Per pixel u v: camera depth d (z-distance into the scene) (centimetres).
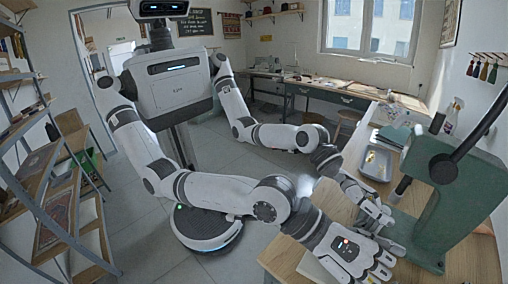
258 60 267.6
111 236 104.9
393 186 39.3
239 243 107.2
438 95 99.2
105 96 35.7
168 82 48.7
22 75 47.8
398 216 29.2
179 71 50.1
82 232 91.4
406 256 21.8
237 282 83.9
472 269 13.3
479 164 11.5
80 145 118.8
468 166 12.9
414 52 139.9
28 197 35.6
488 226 18.1
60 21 102.3
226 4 252.5
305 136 33.2
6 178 26.9
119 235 106.9
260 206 21.5
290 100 303.5
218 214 29.1
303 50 240.5
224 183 26.6
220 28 266.8
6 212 28.4
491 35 24.7
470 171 12.8
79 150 113.7
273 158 190.6
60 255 63.0
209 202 27.2
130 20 424.6
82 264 65.6
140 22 37.7
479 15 30.5
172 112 53.8
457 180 14.6
